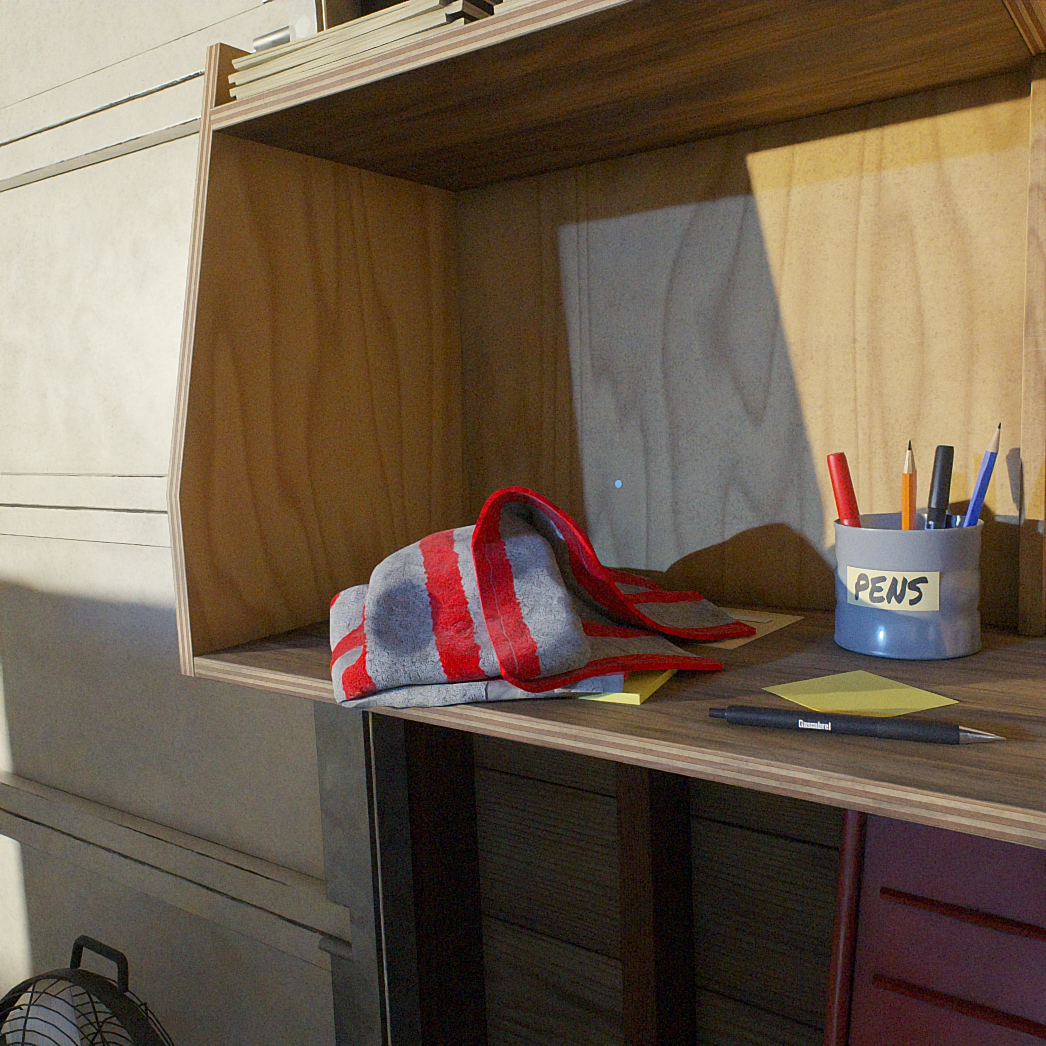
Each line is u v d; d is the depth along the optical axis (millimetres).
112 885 1461
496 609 609
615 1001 1085
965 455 711
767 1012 979
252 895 1215
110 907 1472
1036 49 622
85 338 1327
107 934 1486
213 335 722
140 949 1437
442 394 941
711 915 1001
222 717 1257
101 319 1300
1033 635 673
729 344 804
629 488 875
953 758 458
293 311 784
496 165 847
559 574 636
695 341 821
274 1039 1276
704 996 1018
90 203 1282
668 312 832
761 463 801
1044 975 666
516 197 906
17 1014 1217
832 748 477
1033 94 635
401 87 635
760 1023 984
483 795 1160
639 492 870
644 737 503
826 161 742
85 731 1453
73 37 1257
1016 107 667
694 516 841
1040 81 632
